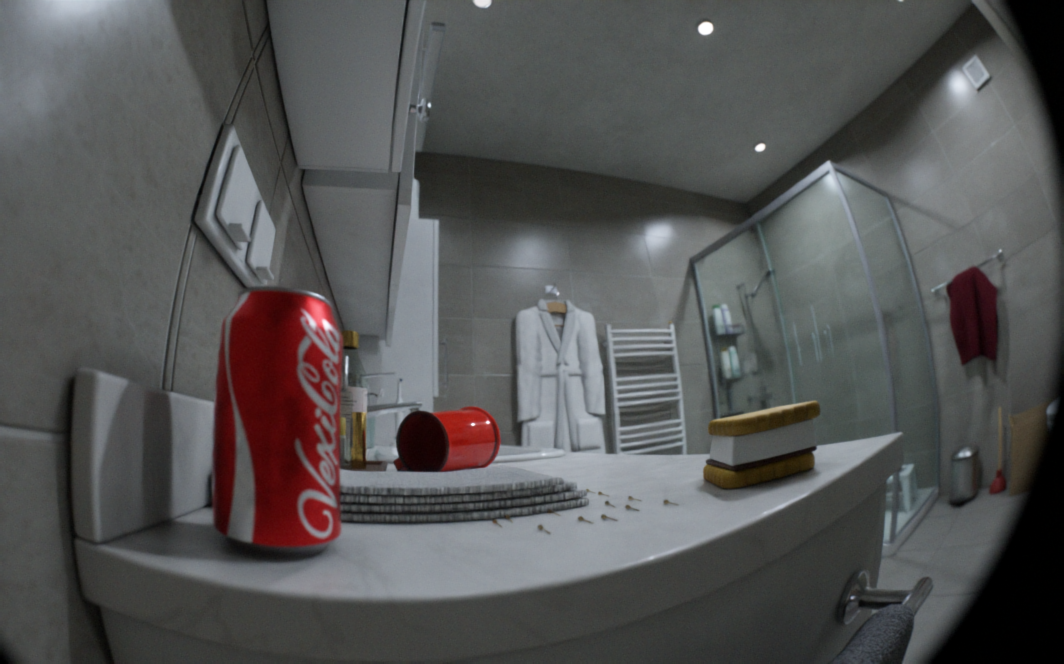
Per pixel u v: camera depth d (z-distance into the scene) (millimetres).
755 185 2804
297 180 527
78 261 115
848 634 124
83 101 103
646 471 383
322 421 166
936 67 1078
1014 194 672
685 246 2719
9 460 63
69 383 106
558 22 1624
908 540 814
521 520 228
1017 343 648
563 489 264
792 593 136
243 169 279
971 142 947
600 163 2656
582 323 2255
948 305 1202
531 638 110
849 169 1981
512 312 2268
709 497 210
